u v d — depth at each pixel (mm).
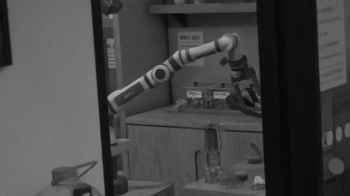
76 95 2329
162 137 4879
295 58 3126
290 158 3259
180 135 4817
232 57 3629
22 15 2170
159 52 5238
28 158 2202
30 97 2200
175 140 4838
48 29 2241
